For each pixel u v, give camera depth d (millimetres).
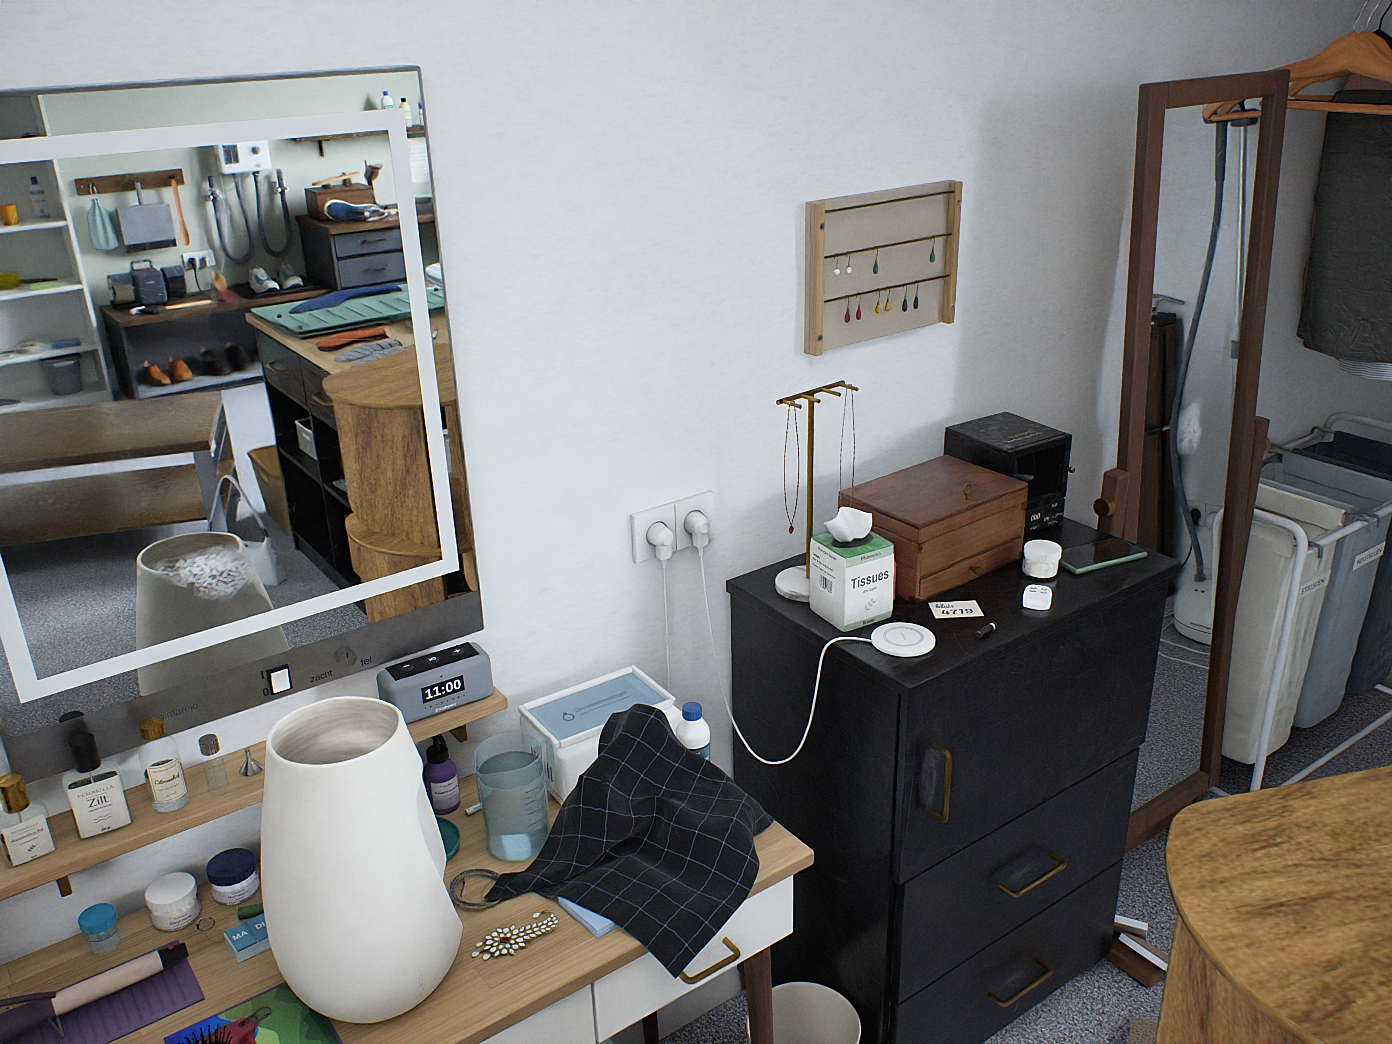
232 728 1557
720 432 1889
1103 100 2177
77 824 1393
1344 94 2361
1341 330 2445
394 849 1258
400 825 1261
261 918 1485
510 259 1579
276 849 1251
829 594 1813
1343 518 2543
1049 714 1924
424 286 1479
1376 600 2815
